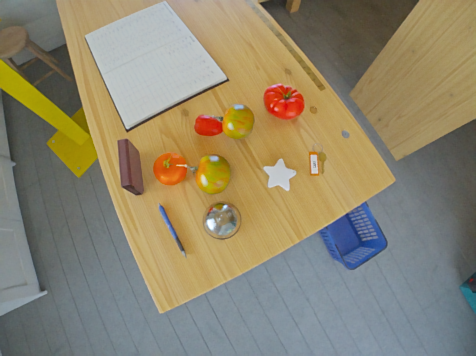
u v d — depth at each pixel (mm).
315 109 617
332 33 1950
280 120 603
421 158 1613
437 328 1268
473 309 1265
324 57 1854
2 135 1446
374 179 565
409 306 1308
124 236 1393
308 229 525
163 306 468
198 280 487
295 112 553
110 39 660
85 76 633
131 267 1342
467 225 1471
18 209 1395
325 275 1362
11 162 1461
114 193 535
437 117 1159
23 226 1374
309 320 1283
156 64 630
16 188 1452
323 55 1860
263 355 1220
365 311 1300
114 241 1382
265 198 543
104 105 604
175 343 1225
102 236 1387
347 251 1402
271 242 515
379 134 1644
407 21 1059
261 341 1244
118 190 537
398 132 1468
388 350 1231
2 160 1357
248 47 674
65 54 1809
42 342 1183
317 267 1375
